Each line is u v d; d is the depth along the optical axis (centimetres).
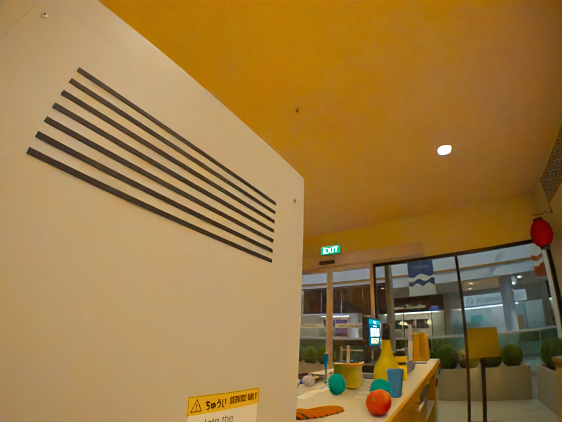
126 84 25.4
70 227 19.2
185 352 26.2
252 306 36.3
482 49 131.0
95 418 17.2
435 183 278.2
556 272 226.2
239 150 40.2
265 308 38.5
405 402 74.5
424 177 269.9
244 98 192.4
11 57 15.5
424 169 256.9
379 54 149.3
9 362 13.4
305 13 129.8
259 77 174.0
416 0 113.8
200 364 27.3
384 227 381.2
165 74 30.4
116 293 21.6
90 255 20.3
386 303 353.9
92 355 18.6
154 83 28.6
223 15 132.3
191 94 33.8
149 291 24.4
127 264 23.0
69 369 16.8
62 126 19.4
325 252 422.1
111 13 24.3
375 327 171.5
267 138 234.1
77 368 17.3
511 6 101.7
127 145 24.8
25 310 15.2
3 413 12.0
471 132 199.5
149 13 128.0
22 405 13.2
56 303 17.2
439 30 127.0
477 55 135.7
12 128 15.8
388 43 141.3
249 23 137.1
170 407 23.1
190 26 138.1
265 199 43.6
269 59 160.2
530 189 263.9
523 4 98.3
